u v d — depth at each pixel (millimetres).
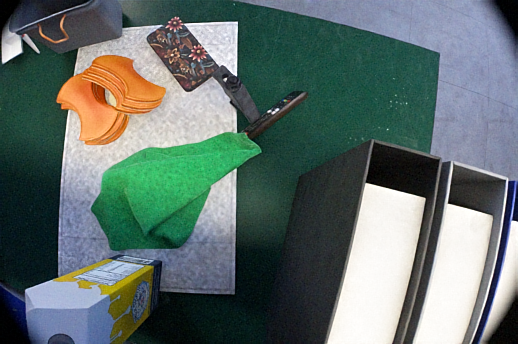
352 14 1398
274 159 486
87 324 239
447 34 1382
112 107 469
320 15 1397
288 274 338
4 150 495
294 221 403
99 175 482
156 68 508
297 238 342
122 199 457
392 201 172
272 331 337
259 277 459
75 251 463
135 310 355
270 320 379
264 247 466
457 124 1310
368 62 510
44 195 482
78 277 316
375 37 518
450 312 161
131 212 464
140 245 461
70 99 460
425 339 159
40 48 526
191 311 452
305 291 233
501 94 1332
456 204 215
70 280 301
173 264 459
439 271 165
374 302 163
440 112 1319
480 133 1302
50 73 516
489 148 1291
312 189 324
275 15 526
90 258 461
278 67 510
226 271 457
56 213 477
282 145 490
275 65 511
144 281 384
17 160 492
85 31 466
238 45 517
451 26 1389
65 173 483
